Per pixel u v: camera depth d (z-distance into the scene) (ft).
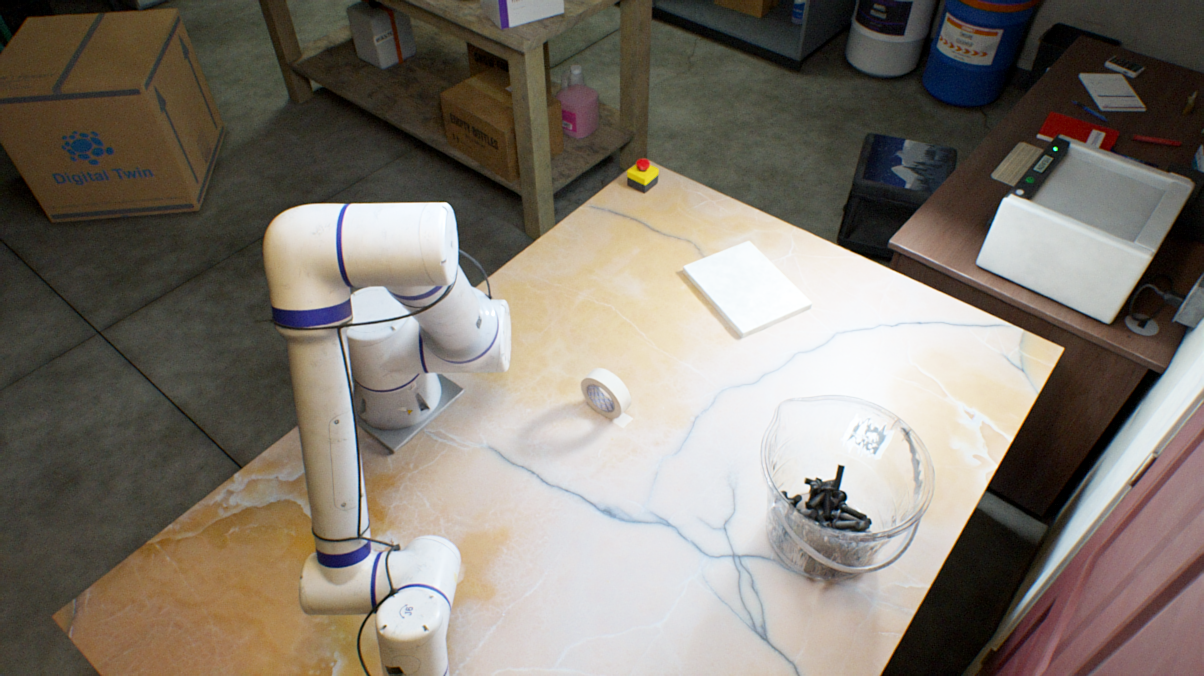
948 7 12.671
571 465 6.001
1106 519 4.991
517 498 5.817
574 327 6.934
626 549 5.545
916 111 13.370
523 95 9.639
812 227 11.420
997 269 7.099
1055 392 7.290
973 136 12.884
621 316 7.018
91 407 9.354
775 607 5.265
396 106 12.213
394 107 12.195
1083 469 8.322
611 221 7.871
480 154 11.089
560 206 11.761
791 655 5.057
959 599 7.756
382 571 4.424
